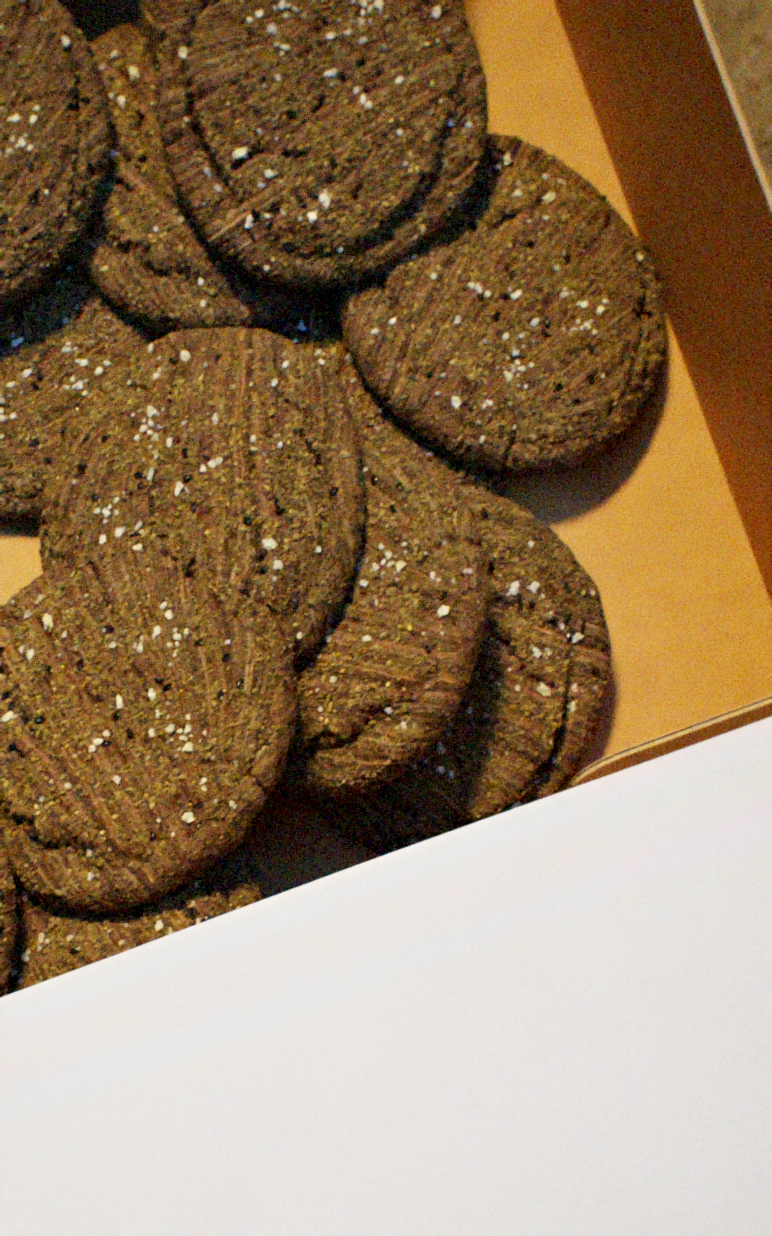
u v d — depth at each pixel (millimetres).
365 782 813
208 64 844
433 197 854
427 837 837
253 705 787
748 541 869
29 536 865
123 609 804
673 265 866
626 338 861
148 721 792
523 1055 435
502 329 856
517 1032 436
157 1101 431
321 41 847
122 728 794
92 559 819
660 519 870
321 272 851
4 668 812
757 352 817
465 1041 435
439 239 862
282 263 849
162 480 829
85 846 789
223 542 820
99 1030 432
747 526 866
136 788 786
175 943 434
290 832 847
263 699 787
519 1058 435
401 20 851
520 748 834
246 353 833
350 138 848
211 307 859
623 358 861
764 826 441
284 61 846
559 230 869
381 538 821
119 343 864
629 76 858
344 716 812
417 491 822
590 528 869
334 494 816
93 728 796
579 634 842
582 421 853
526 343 855
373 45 849
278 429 819
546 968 437
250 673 789
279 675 791
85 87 854
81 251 861
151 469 829
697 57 800
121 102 870
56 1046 431
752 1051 438
